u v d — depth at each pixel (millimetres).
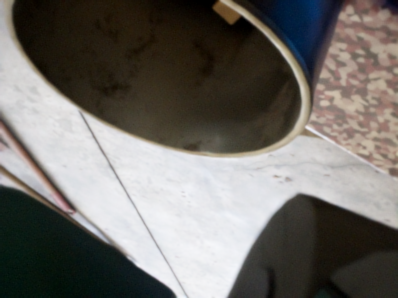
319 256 66
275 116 337
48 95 2525
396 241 71
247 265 81
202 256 3091
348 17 427
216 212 2784
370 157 518
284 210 77
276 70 353
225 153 344
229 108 355
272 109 341
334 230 69
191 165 2591
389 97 467
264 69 358
